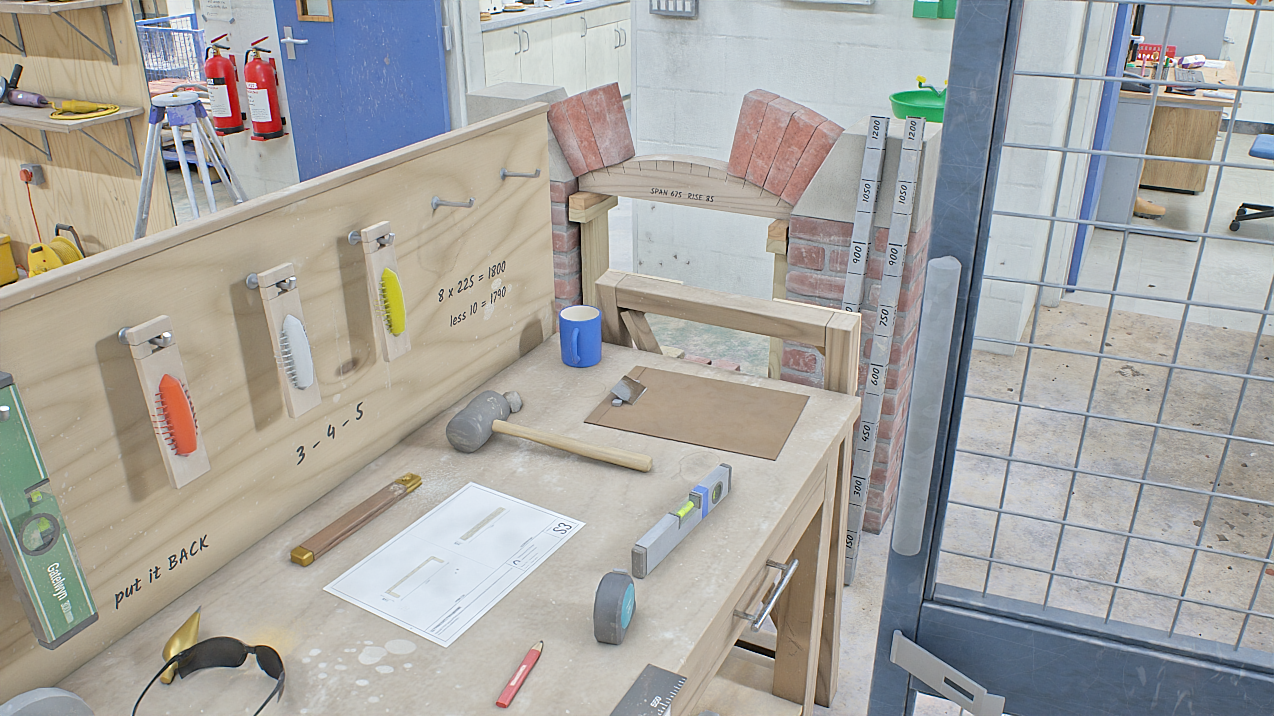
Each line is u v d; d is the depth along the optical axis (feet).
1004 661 2.816
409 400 5.306
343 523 4.532
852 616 8.237
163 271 3.770
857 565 8.852
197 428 3.820
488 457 5.148
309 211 4.389
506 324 6.012
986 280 12.463
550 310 6.448
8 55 13.679
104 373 3.626
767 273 13.852
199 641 3.897
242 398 4.254
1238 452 10.521
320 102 15.661
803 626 6.206
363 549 4.441
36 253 14.017
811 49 12.343
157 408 3.641
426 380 5.406
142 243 3.671
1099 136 13.590
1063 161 2.267
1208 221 2.204
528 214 5.989
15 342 3.295
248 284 4.151
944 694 2.801
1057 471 10.221
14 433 3.170
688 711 4.242
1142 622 8.116
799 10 12.220
